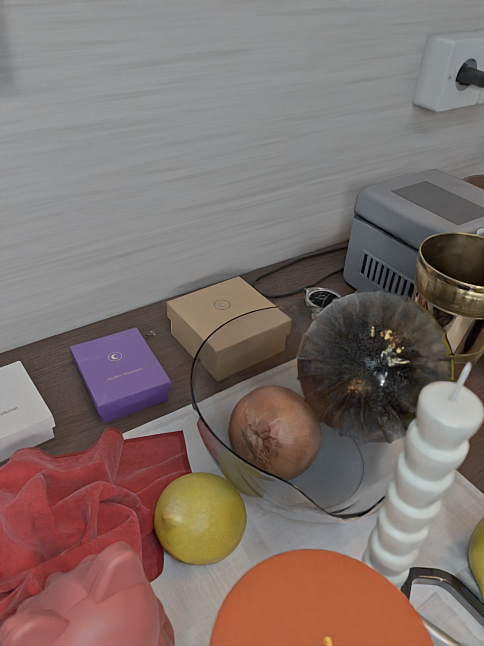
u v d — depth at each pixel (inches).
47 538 13.56
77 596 9.35
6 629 8.32
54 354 22.03
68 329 23.66
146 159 21.32
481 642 13.88
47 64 17.49
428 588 14.95
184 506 13.85
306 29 22.20
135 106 19.90
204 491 14.13
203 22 19.63
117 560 9.20
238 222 25.86
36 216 20.06
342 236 30.93
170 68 19.87
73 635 8.90
